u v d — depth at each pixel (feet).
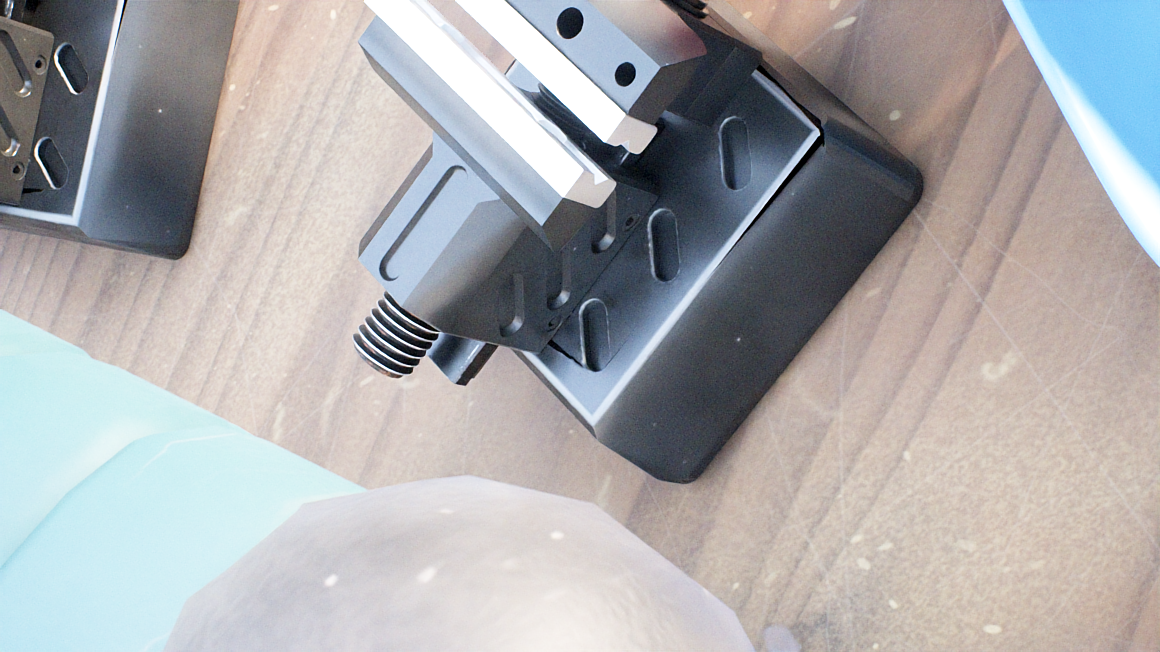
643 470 1.053
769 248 1.014
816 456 1.039
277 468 0.239
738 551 1.054
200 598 0.220
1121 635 0.954
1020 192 1.004
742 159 1.021
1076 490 0.973
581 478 1.104
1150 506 0.955
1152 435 0.958
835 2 1.065
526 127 0.931
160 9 1.238
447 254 0.979
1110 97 0.878
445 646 0.204
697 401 1.042
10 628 0.224
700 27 0.965
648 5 0.933
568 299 1.039
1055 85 0.842
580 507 0.229
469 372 1.051
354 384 1.184
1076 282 0.985
